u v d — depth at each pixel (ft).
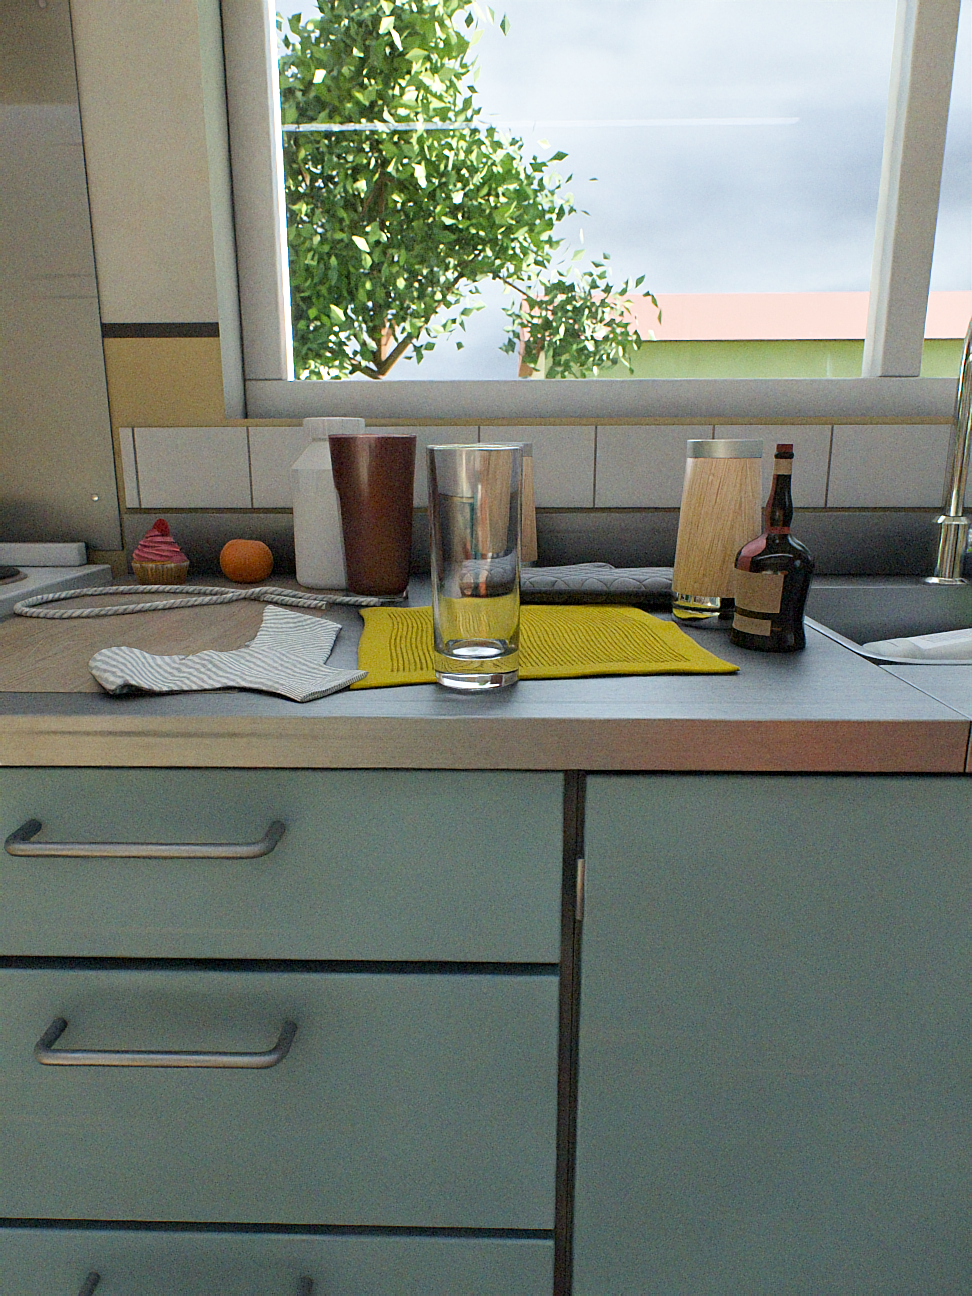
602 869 1.799
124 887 1.838
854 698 1.827
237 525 3.640
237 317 3.757
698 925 1.823
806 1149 1.945
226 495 3.661
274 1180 2.004
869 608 3.292
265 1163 1.993
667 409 3.824
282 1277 2.069
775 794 1.750
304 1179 2.001
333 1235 2.044
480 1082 1.927
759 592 2.214
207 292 3.487
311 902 1.835
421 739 1.722
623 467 3.590
